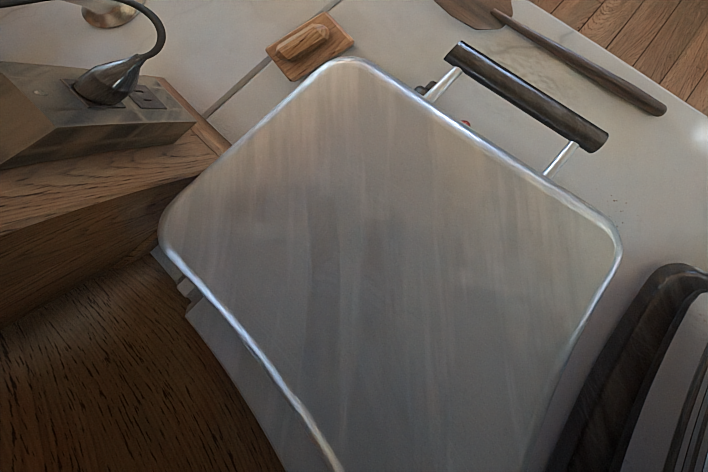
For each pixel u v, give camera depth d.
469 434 0.171
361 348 0.181
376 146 0.228
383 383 0.176
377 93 0.243
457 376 0.177
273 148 0.226
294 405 0.175
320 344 0.181
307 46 0.343
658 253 0.306
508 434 0.171
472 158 0.226
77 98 0.203
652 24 1.345
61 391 0.221
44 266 0.200
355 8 0.404
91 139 0.199
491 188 0.218
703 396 0.219
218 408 0.254
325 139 0.229
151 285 0.287
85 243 0.213
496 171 0.223
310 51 0.362
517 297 0.192
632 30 1.337
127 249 0.274
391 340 0.182
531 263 0.199
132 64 0.221
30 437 0.206
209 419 0.248
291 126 0.232
